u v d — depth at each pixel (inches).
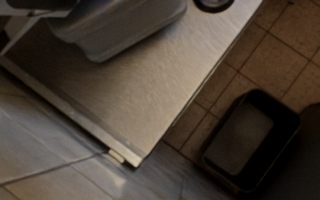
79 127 25.92
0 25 28.49
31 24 17.64
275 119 59.94
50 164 15.17
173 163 43.01
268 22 62.00
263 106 57.20
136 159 23.46
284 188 41.65
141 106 27.21
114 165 22.52
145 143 27.02
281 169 47.41
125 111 27.29
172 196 25.59
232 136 61.23
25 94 24.06
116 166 22.72
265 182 49.95
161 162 37.18
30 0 13.32
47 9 14.52
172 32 27.34
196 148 61.77
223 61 62.30
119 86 27.43
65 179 14.74
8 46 18.53
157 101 27.13
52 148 17.32
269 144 55.19
